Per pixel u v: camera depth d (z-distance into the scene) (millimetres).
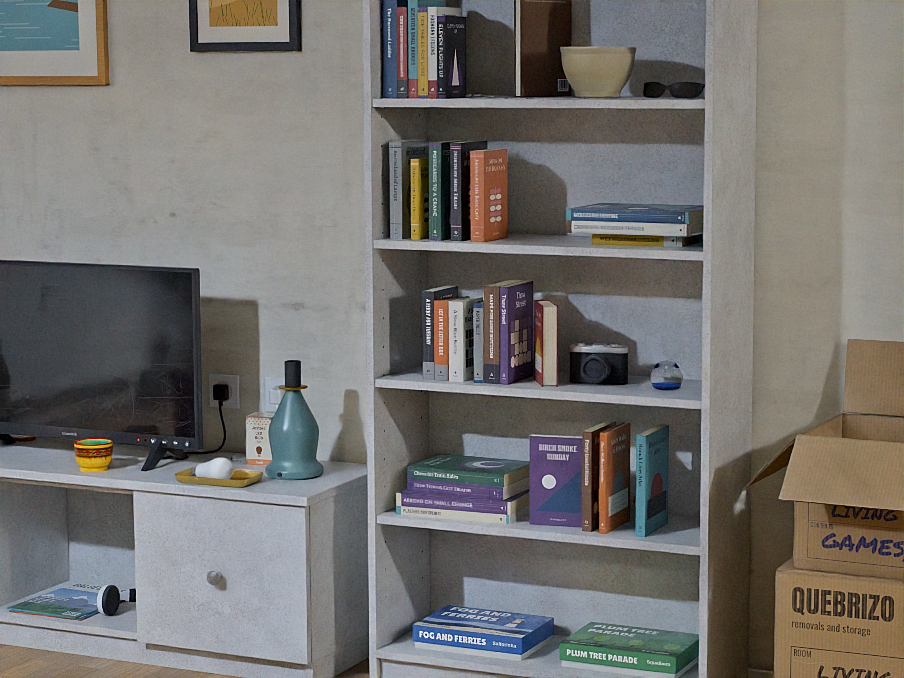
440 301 4586
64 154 5298
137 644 4930
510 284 4572
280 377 5107
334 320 5023
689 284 4593
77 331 5054
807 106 4467
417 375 4691
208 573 4748
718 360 4348
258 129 5048
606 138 4634
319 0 4935
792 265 4524
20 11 5282
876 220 4434
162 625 4854
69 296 5052
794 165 4495
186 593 4814
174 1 5105
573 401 4746
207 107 5102
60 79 5251
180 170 5157
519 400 4803
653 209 4408
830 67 4436
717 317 4326
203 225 5148
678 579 4689
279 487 4741
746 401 4544
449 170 4596
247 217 5091
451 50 4539
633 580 4736
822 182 4473
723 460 4415
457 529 4601
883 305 4450
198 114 5115
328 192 4988
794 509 4212
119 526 5324
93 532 5361
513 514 4604
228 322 5151
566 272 4714
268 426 4981
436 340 4603
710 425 4321
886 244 4431
